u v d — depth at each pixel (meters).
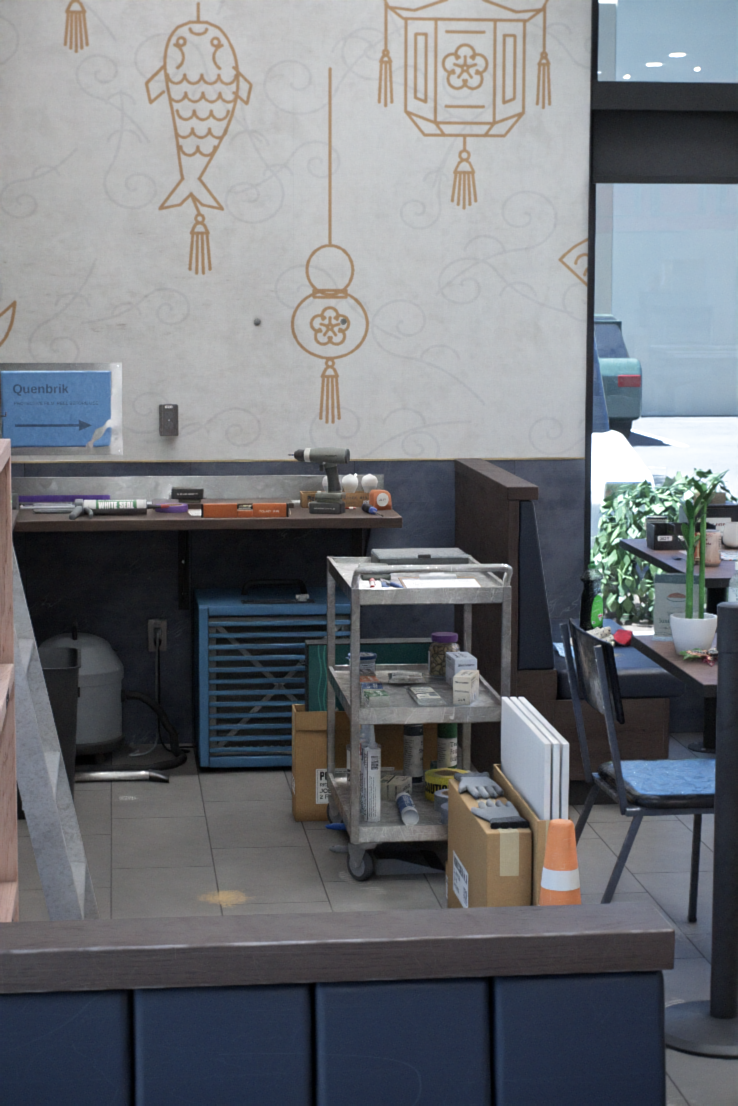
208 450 8.145
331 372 8.163
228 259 8.067
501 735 5.983
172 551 8.164
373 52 8.035
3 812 3.346
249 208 8.053
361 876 6.357
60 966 2.211
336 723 7.044
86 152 7.960
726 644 4.956
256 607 7.696
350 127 8.059
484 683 6.647
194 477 8.126
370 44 8.030
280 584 7.949
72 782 7.106
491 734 7.505
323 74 8.024
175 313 8.069
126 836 6.882
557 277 8.217
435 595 6.234
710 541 7.523
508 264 8.189
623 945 2.278
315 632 7.734
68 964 2.212
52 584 8.128
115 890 6.275
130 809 7.231
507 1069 2.280
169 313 8.066
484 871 5.457
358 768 6.267
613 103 8.152
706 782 5.644
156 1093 2.237
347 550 8.240
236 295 8.087
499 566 6.183
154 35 7.937
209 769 7.804
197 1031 2.244
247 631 7.733
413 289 8.160
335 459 7.750
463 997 2.276
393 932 2.268
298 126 8.037
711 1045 4.947
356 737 6.255
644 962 2.283
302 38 7.999
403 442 8.226
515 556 7.154
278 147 8.038
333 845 6.779
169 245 8.036
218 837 6.872
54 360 8.039
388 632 8.297
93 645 7.856
